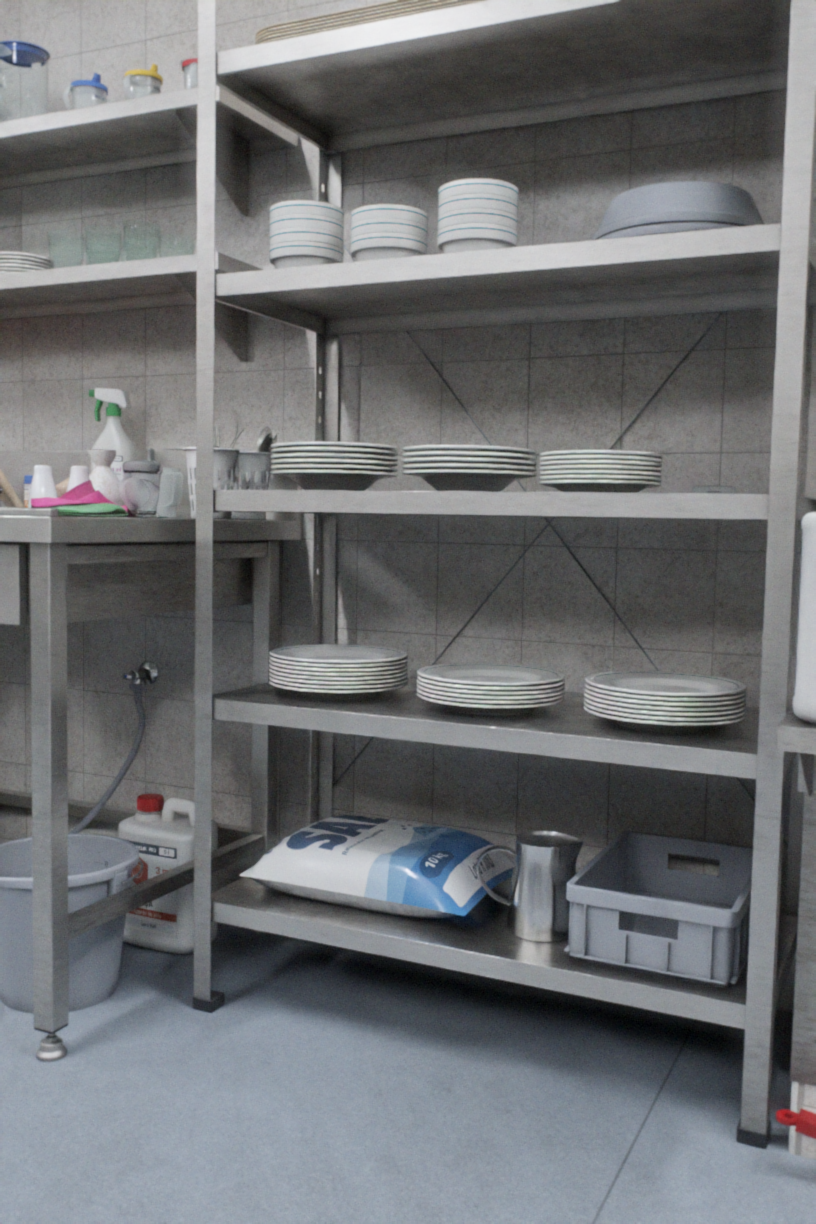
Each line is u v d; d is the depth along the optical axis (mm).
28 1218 1401
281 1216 1415
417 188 2199
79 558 1802
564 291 1970
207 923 1981
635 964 1699
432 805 2272
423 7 1738
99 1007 2006
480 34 1774
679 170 1984
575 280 1880
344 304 2128
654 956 1687
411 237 1842
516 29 1753
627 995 1667
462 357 2181
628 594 2072
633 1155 1568
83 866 2183
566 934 1825
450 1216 1422
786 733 1333
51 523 1692
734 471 1977
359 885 1934
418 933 1848
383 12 1768
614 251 1604
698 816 2044
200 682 1954
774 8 1665
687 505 1583
